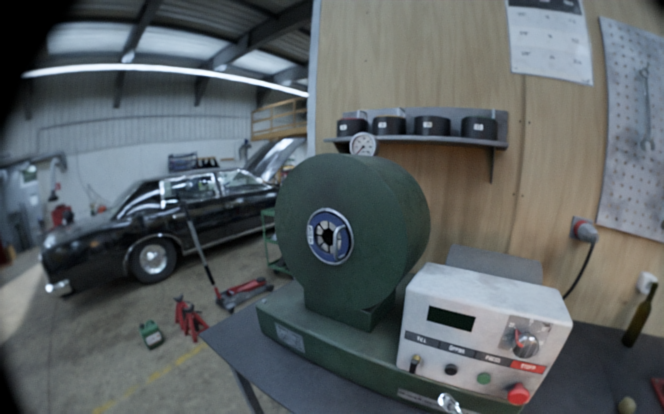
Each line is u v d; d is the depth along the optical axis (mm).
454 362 362
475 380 352
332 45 818
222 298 2095
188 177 2755
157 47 3263
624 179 467
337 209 457
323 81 898
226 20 3239
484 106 654
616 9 249
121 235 1890
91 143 3309
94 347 1221
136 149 4591
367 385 490
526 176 662
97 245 1625
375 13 685
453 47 622
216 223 3109
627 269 535
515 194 698
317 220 481
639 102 350
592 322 645
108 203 4195
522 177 669
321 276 533
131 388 1039
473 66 619
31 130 1550
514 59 541
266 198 3896
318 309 590
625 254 531
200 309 2105
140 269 2220
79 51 1653
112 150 3934
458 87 671
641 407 271
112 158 4001
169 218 2447
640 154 408
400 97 779
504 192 715
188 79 5263
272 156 4629
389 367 440
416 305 366
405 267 430
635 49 277
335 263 497
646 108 320
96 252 1618
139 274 2209
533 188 661
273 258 3457
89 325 1437
